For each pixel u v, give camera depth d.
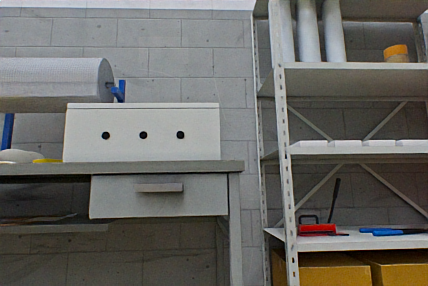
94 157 0.862
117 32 1.698
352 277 1.081
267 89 1.511
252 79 1.685
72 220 1.108
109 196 0.806
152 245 1.482
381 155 1.459
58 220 1.121
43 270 1.433
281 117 1.141
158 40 1.702
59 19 1.695
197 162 0.825
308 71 1.289
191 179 0.826
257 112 1.609
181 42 1.707
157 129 0.888
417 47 1.741
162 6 1.746
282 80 1.172
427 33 1.806
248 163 1.589
